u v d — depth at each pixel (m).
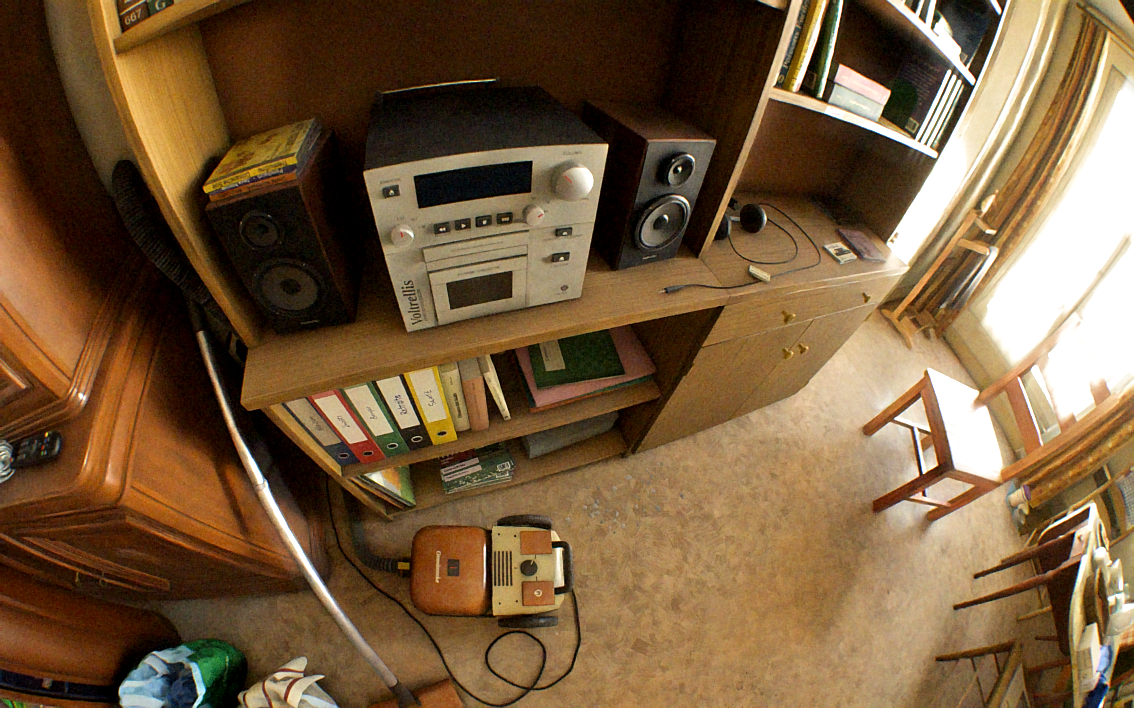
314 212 0.399
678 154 0.492
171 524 0.441
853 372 1.648
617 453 1.255
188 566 0.644
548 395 0.896
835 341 1.109
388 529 1.111
